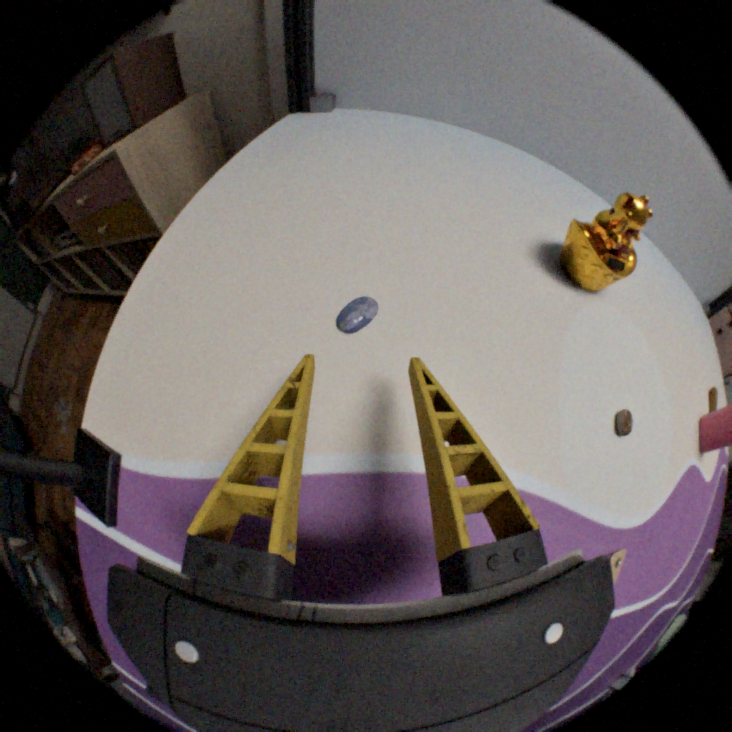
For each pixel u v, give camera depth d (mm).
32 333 795
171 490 119
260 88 362
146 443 127
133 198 340
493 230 202
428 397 97
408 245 185
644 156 140
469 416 145
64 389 778
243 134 515
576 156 261
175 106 268
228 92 352
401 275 175
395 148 250
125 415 131
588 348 167
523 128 267
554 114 202
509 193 233
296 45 161
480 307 170
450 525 59
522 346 162
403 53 186
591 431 143
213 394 141
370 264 177
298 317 160
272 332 156
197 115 350
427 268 179
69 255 533
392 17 108
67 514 541
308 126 277
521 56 117
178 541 108
